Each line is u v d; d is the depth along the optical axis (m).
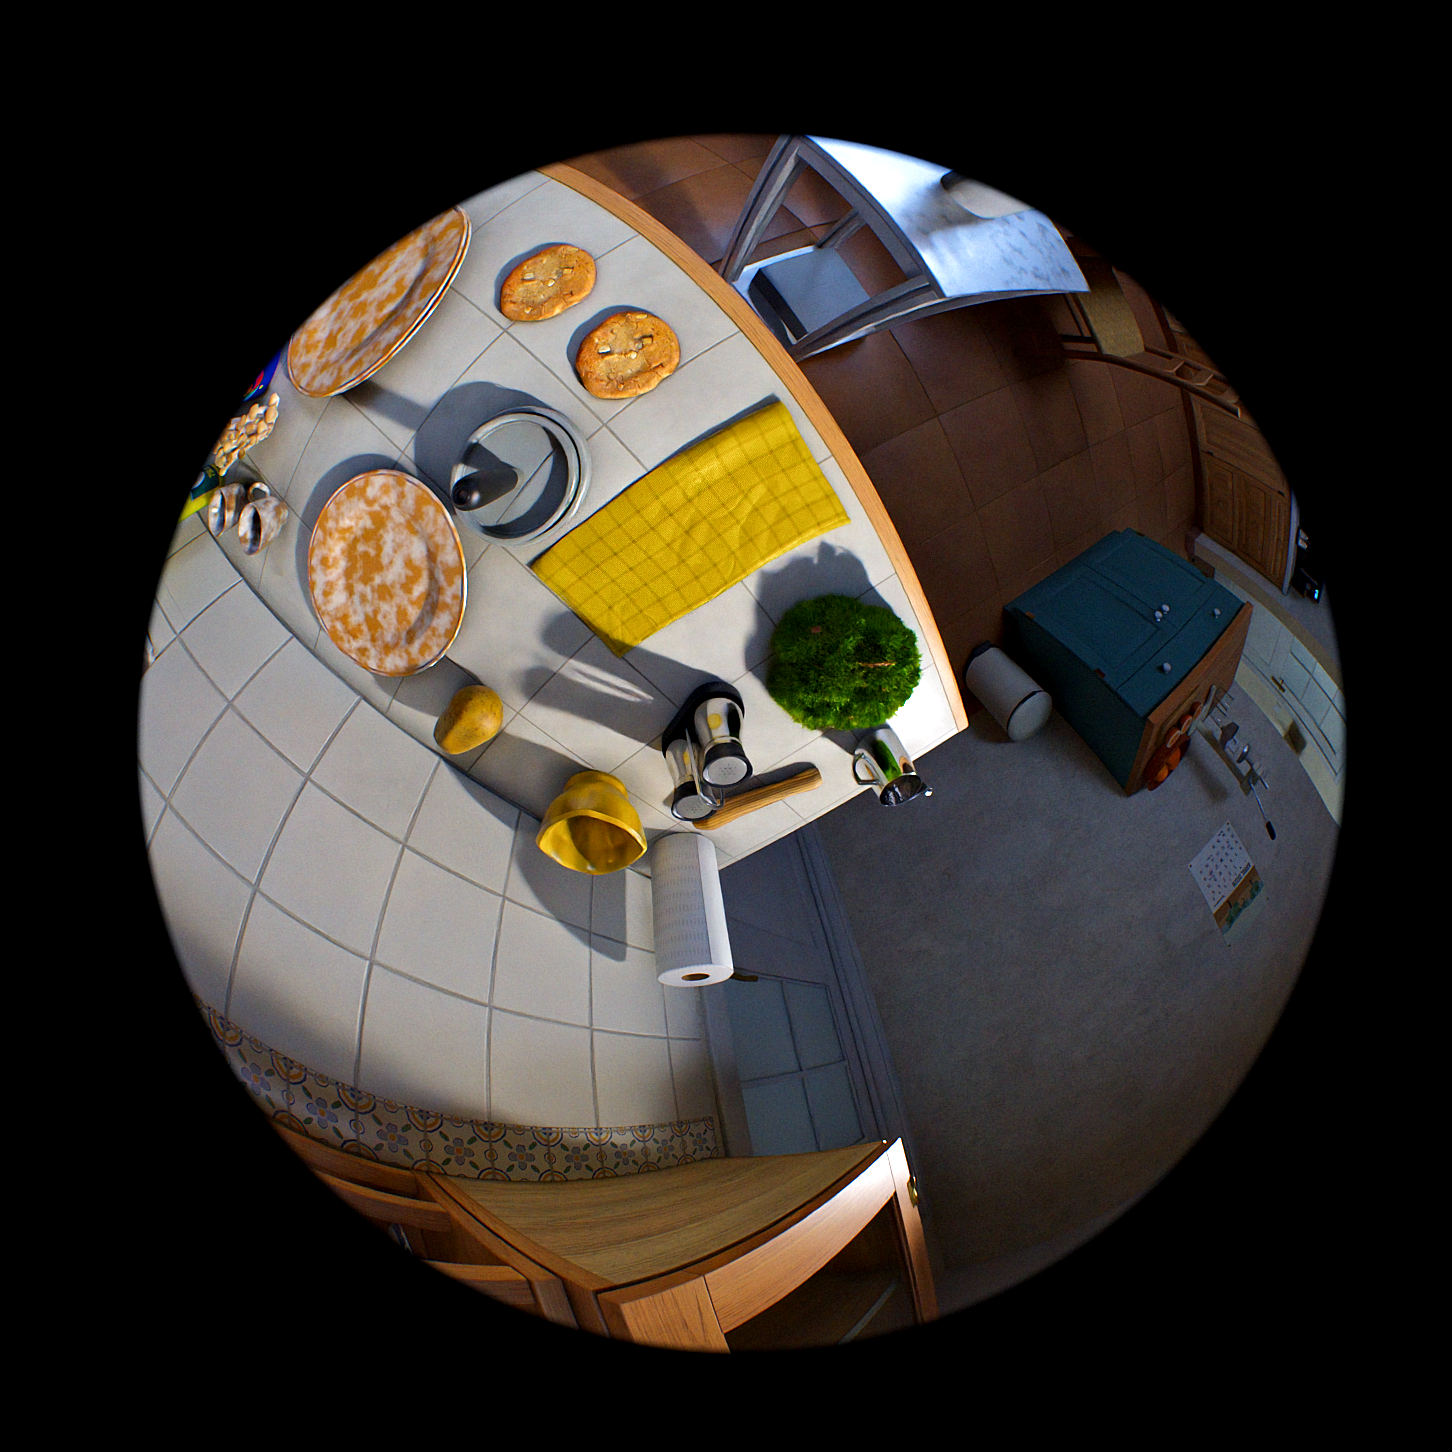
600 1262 0.068
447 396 0.193
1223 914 0.542
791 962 1.158
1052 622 1.205
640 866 0.692
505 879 0.457
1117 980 0.774
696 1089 0.476
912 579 0.405
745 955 0.983
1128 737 0.942
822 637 0.400
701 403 0.262
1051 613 1.230
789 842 1.758
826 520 0.350
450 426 0.215
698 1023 0.593
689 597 0.385
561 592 0.354
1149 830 0.951
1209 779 0.803
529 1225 0.095
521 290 0.137
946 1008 1.146
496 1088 0.262
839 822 1.934
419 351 0.144
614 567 0.351
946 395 0.867
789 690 0.442
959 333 0.688
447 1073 0.229
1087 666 1.040
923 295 0.220
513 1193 0.148
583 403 0.241
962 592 1.406
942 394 0.866
